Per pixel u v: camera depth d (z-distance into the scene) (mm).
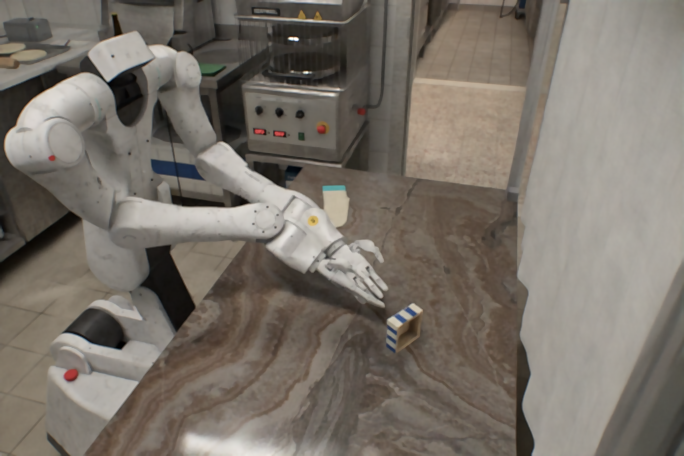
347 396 1097
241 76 2394
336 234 1296
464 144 3885
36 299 2436
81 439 1553
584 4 1137
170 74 1287
